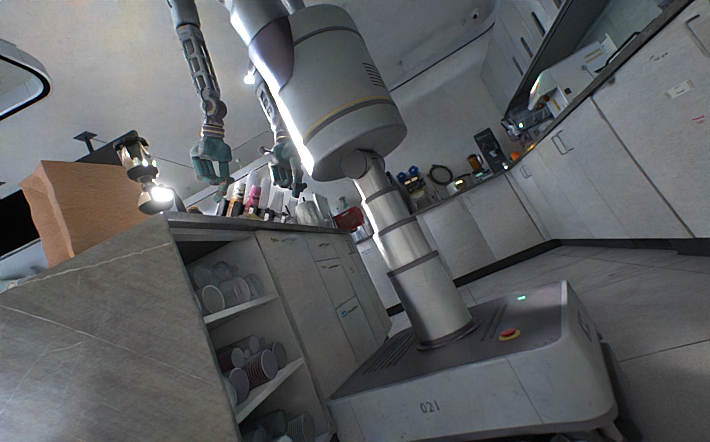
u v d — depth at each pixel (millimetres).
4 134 3191
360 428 887
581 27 3057
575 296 1014
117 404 895
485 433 736
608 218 2269
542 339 713
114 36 2707
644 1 2580
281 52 1025
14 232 3504
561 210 2893
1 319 992
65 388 931
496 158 4170
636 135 1682
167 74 3185
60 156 3660
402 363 956
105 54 2810
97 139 3616
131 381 891
